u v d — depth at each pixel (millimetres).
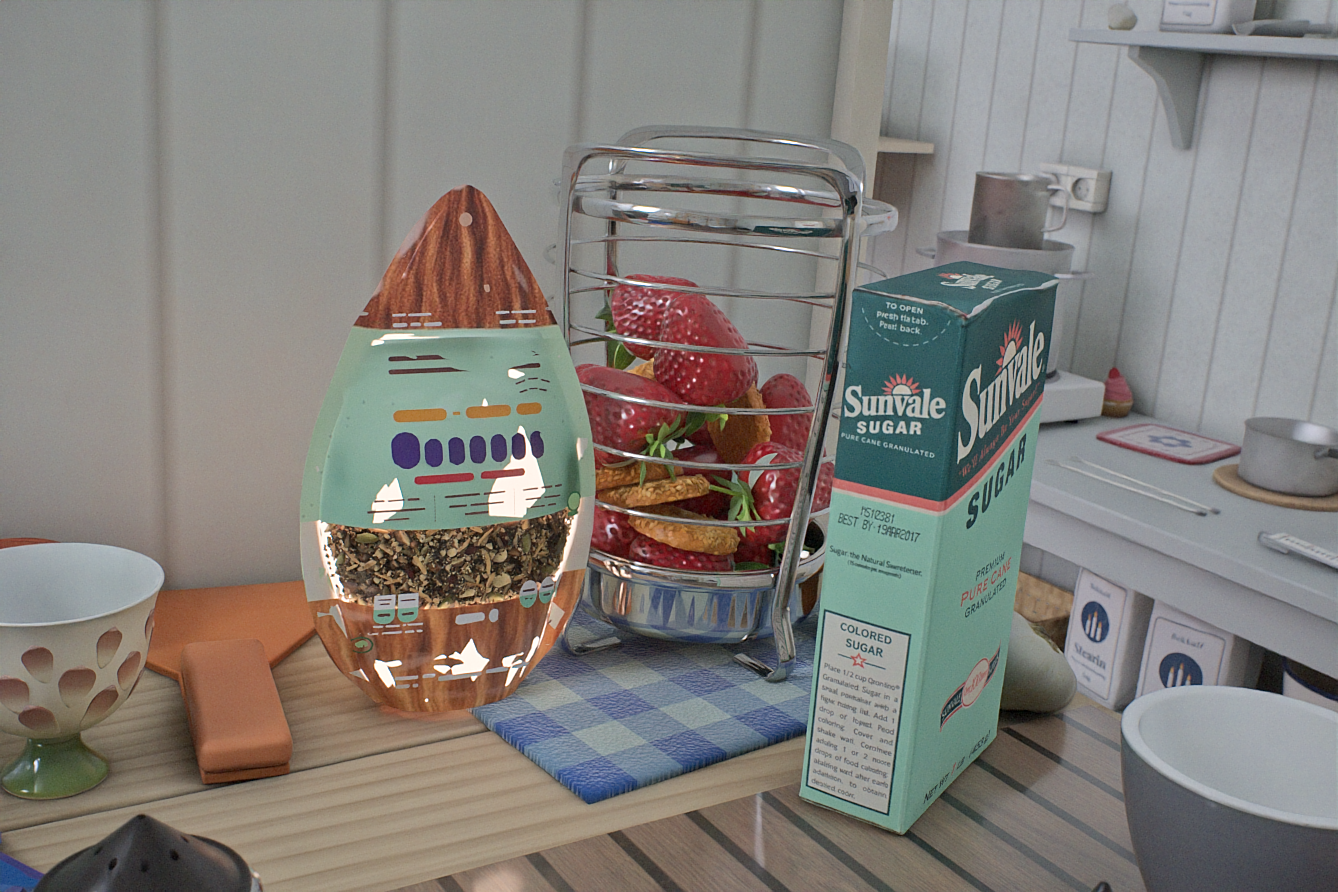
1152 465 2110
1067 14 2499
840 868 442
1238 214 2245
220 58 569
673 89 685
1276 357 2209
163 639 562
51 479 577
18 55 530
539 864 431
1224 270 2275
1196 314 2326
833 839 458
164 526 608
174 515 609
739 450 597
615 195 624
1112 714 571
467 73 627
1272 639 1706
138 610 439
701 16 683
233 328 601
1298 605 1651
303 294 614
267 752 468
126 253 570
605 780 483
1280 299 2195
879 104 736
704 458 616
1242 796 447
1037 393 491
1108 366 2488
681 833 454
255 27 574
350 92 601
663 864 436
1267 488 1987
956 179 2763
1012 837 467
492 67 633
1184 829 389
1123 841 470
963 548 448
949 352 420
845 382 439
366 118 608
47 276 556
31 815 441
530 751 499
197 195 579
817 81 730
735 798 484
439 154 630
